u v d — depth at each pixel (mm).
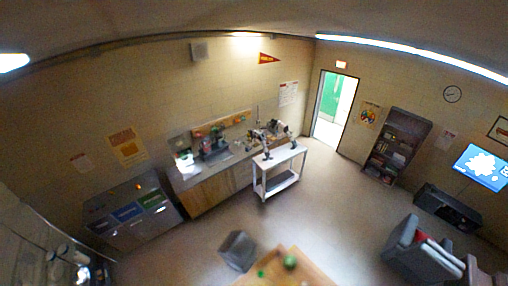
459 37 444
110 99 1397
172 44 1605
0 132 593
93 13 364
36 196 1009
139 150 1907
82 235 1597
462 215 1901
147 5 475
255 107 3115
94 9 335
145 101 1706
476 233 1851
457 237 1919
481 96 1438
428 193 2383
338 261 2011
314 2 578
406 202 2794
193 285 1702
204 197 2459
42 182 1048
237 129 3064
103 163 1594
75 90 1084
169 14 707
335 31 1554
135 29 918
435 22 406
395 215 2572
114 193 1693
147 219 1937
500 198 1437
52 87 899
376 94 2907
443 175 2308
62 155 1178
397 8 418
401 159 2754
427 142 2418
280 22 1293
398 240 1675
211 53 2005
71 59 928
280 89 3349
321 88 4001
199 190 2310
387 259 1810
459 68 1574
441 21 370
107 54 1174
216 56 2078
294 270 1395
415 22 504
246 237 1681
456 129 1920
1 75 475
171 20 882
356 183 3330
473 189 1857
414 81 2239
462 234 1931
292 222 2609
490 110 1379
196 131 2426
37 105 836
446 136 2095
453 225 2081
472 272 1014
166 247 2100
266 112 3410
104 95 1331
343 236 2346
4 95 553
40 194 1046
